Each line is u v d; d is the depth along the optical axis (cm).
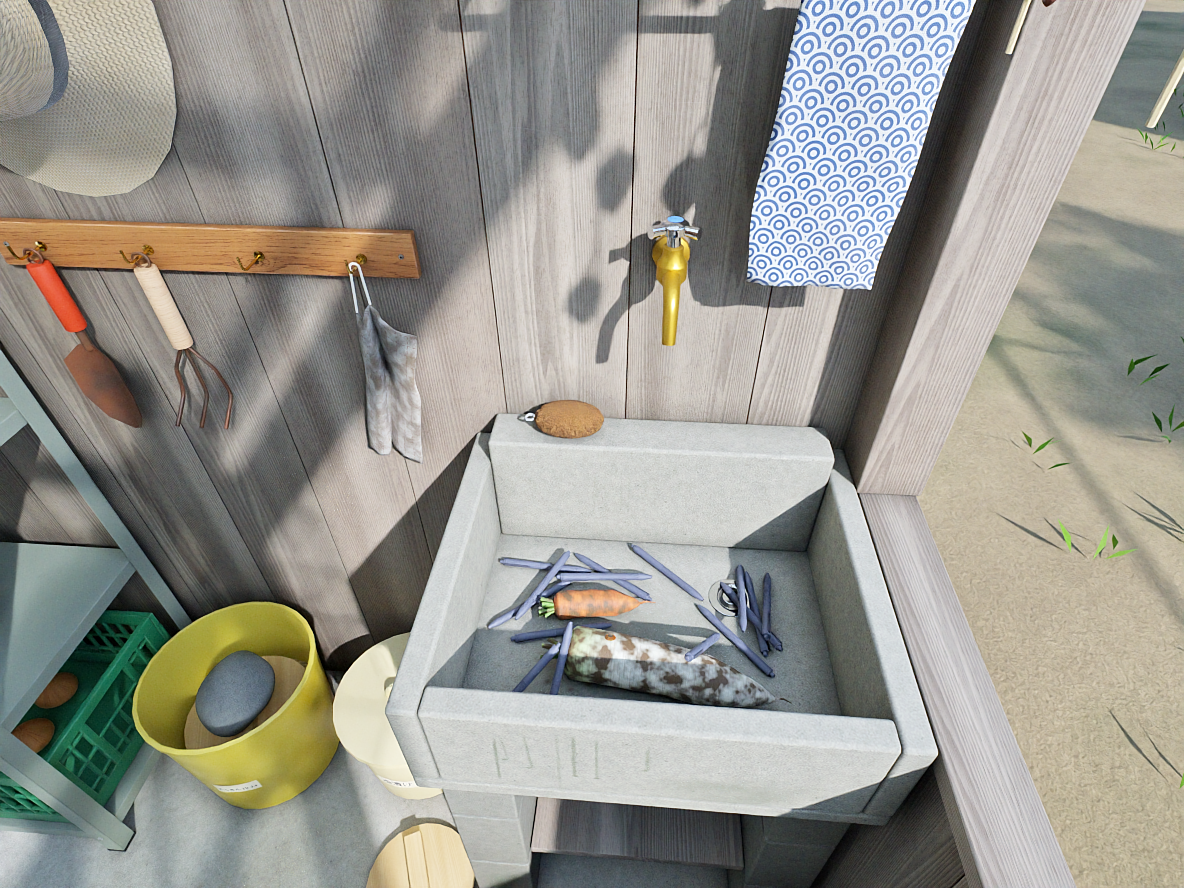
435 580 80.6
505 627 94.1
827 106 61.8
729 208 77.1
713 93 69.4
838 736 65.8
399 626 140.9
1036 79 58.6
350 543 123.7
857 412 93.6
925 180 73.4
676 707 68.1
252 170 78.7
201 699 122.4
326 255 83.6
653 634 93.1
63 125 75.0
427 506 115.2
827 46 58.8
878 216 68.3
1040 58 57.6
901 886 76.7
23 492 121.4
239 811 132.0
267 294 89.7
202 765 115.4
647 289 84.7
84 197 82.7
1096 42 56.6
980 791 62.8
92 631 152.3
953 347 76.6
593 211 78.6
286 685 133.7
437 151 75.5
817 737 65.7
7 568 123.1
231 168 78.8
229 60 71.1
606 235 80.4
